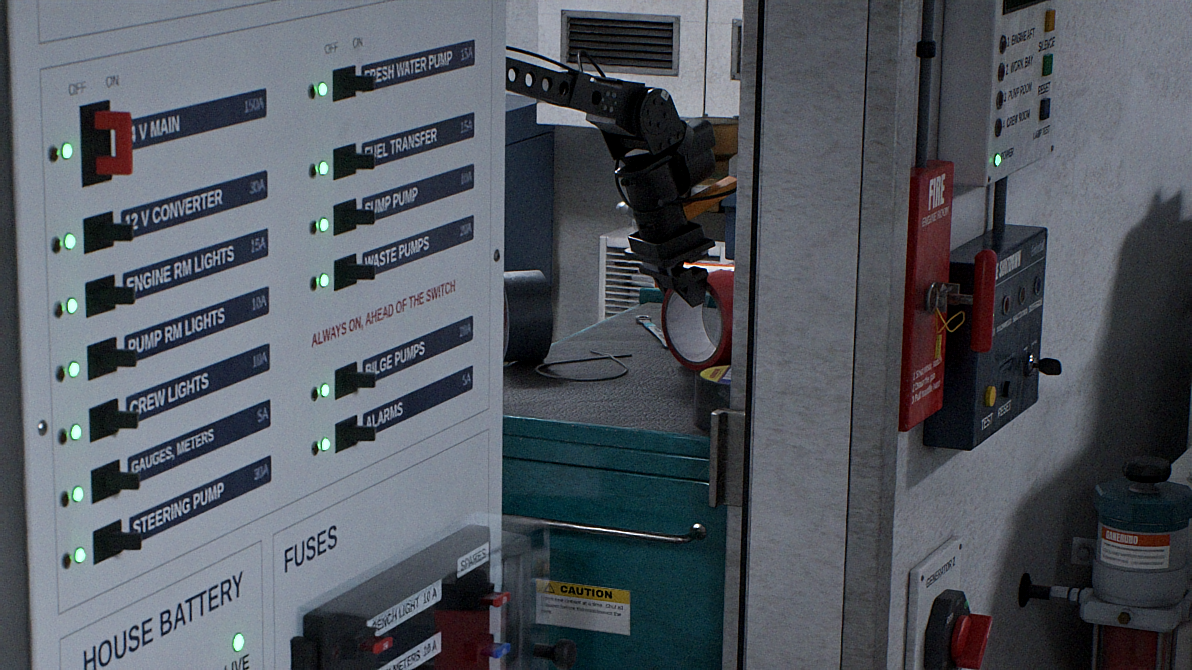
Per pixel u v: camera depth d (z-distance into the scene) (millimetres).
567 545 3360
